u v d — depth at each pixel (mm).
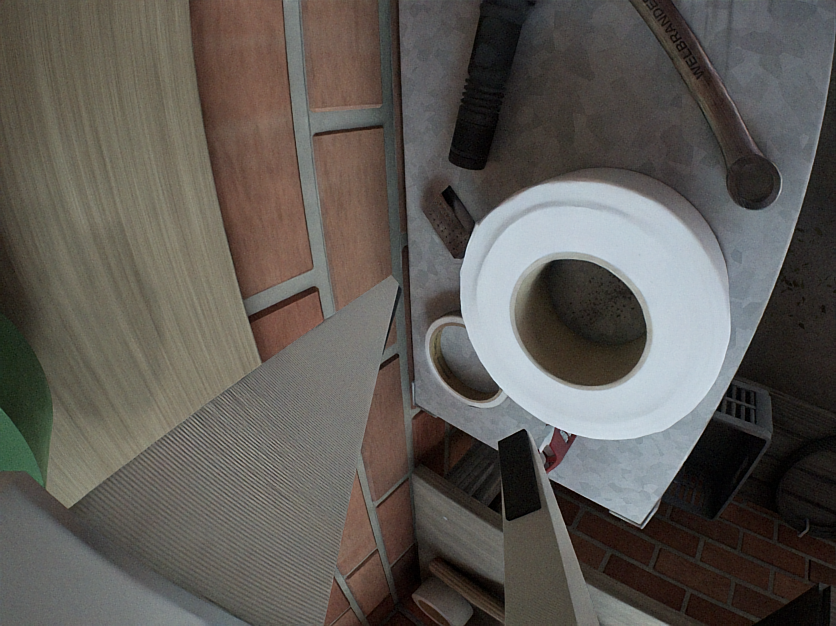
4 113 86
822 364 686
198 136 157
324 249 286
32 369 101
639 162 180
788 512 643
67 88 103
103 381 153
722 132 139
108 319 149
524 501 99
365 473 431
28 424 85
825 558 592
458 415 383
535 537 90
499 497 954
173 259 168
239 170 208
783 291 715
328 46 220
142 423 176
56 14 86
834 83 462
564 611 68
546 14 173
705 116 142
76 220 125
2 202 97
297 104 224
